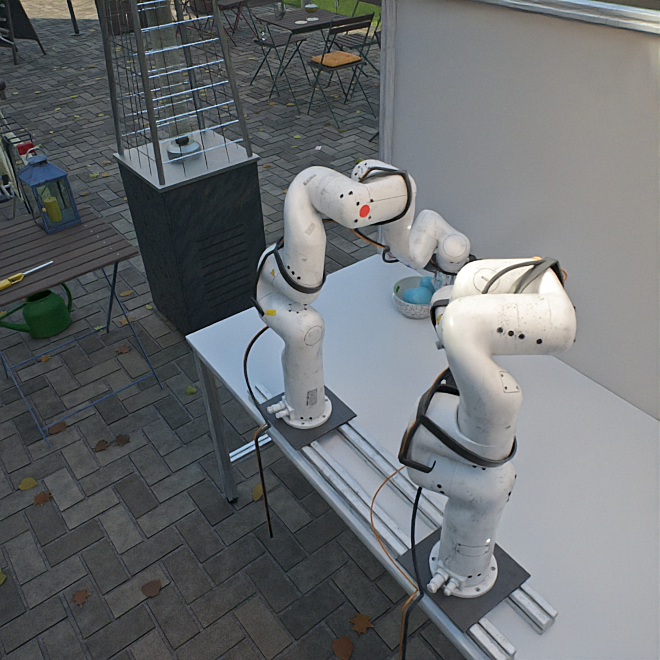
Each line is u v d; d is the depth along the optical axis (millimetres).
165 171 2624
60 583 2091
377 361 1734
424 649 1875
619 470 1407
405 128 1858
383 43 1754
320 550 2155
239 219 2820
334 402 1549
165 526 2252
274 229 3962
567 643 1112
